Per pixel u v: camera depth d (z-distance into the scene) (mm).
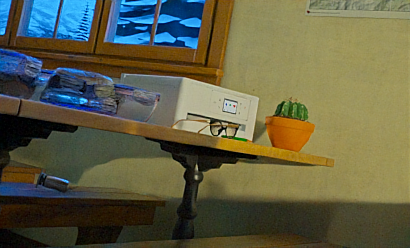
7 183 2228
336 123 2311
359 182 2220
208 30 2677
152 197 2637
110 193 2504
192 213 2125
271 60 2518
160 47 2815
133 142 2848
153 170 2753
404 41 2222
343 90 2319
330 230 2247
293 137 2118
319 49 2406
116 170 2875
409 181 2122
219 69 2621
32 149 3226
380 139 2206
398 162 2155
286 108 2153
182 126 1972
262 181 2440
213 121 1850
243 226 2450
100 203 2289
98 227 2470
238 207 2478
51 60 3228
